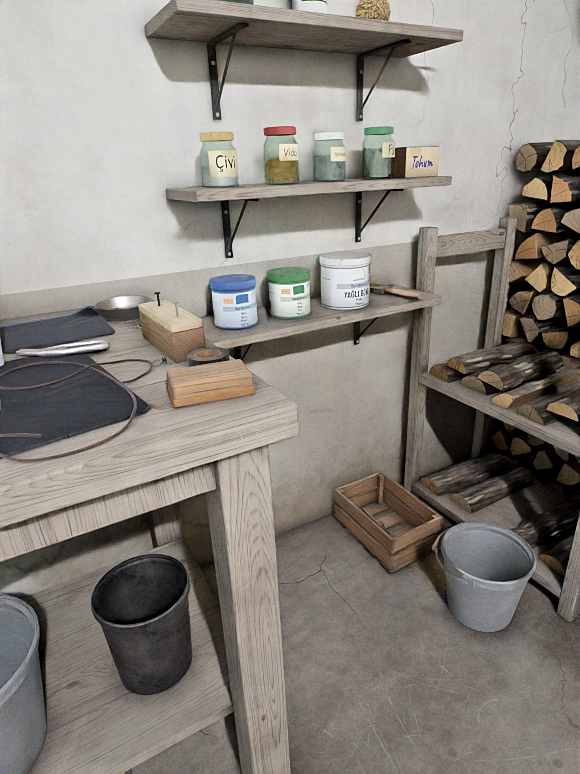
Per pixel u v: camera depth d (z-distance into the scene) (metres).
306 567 1.545
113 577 0.980
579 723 1.093
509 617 1.299
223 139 1.030
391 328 1.637
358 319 1.283
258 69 1.168
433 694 1.164
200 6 0.880
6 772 0.789
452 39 1.151
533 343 1.771
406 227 1.532
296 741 1.079
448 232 1.622
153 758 1.058
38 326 1.001
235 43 1.108
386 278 1.558
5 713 0.749
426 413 1.861
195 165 1.168
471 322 1.819
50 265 1.088
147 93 1.072
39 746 0.856
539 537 1.483
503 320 1.749
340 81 1.275
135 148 1.095
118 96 1.047
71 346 0.841
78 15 0.971
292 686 1.193
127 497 0.611
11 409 0.644
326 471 1.704
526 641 1.283
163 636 0.901
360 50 1.223
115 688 0.969
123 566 1.001
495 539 1.398
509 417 1.348
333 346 1.543
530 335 1.714
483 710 1.126
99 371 0.747
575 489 1.767
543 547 1.475
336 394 1.613
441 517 1.539
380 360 1.659
